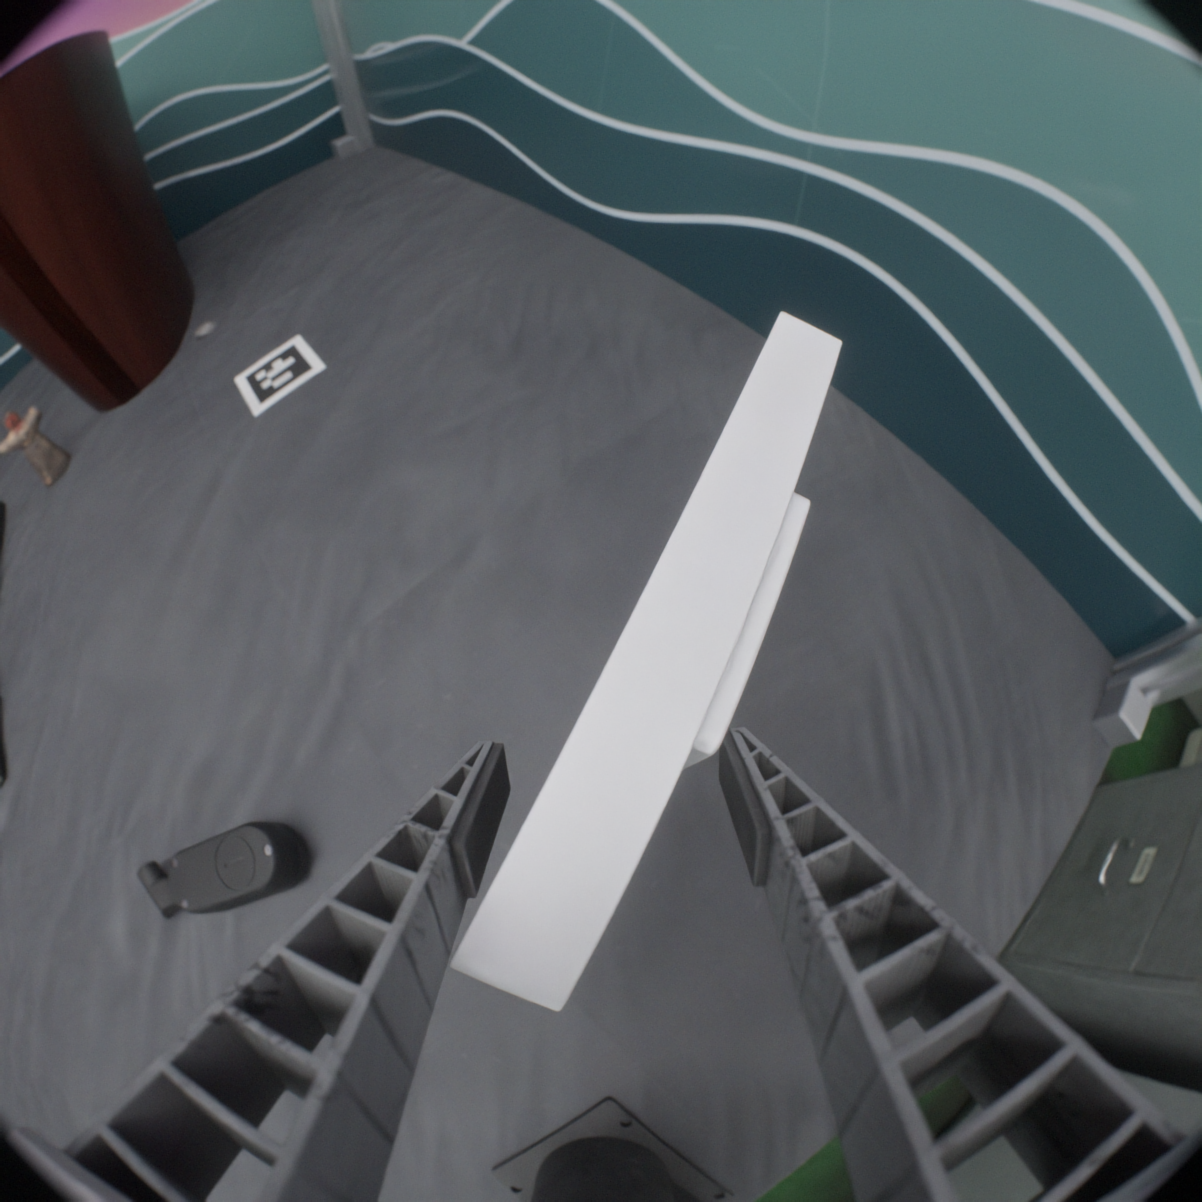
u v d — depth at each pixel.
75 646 0.270
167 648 0.271
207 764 0.244
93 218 0.229
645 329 0.372
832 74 0.182
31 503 0.326
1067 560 0.266
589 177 0.376
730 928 0.217
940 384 0.277
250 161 0.494
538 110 0.349
